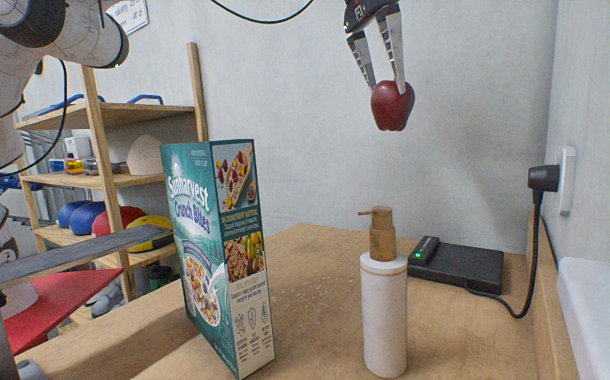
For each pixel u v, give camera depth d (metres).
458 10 0.690
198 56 1.253
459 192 0.763
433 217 0.813
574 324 0.155
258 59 1.066
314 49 0.927
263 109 1.098
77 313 1.629
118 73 1.679
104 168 0.982
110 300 1.591
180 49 1.314
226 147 0.319
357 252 0.728
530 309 0.463
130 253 1.218
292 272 0.645
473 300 0.497
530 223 0.572
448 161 0.764
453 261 0.591
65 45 0.448
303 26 0.935
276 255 0.745
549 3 0.599
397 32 0.437
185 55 1.302
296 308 0.510
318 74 0.936
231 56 1.141
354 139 0.907
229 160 0.323
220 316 0.373
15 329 0.520
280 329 0.457
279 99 1.045
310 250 0.762
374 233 0.337
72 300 0.607
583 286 0.170
